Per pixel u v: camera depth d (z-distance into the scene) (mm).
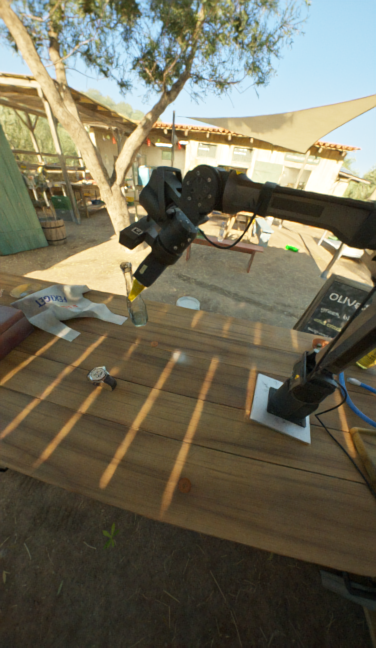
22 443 349
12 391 425
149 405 441
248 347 623
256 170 7325
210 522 294
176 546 823
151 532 851
